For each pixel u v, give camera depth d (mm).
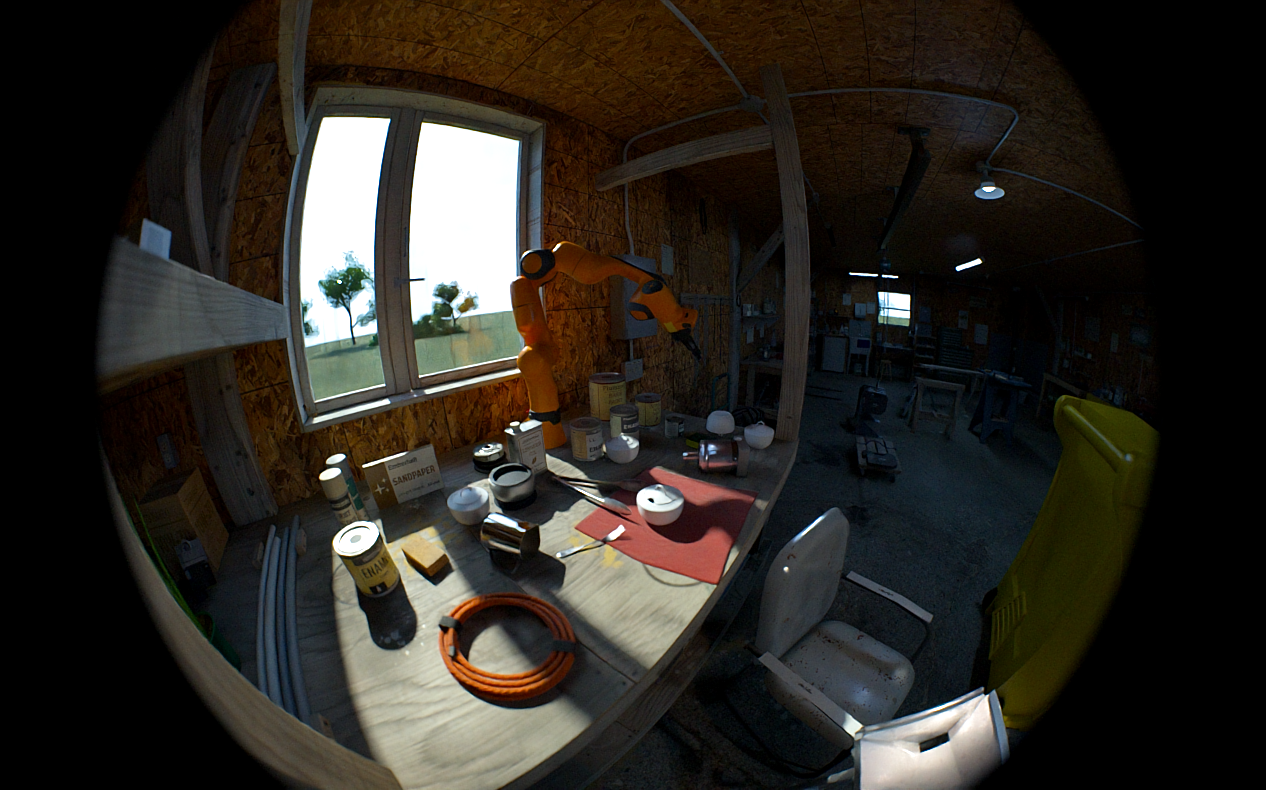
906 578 1075
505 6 421
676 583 505
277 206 403
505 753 161
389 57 446
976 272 2996
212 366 284
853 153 1258
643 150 1667
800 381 1007
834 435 3176
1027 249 1157
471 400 1118
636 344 1893
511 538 534
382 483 651
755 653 598
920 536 1340
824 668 563
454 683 255
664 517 652
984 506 1258
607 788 381
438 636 334
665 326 1023
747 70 794
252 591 184
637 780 419
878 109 757
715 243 2620
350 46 287
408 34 384
